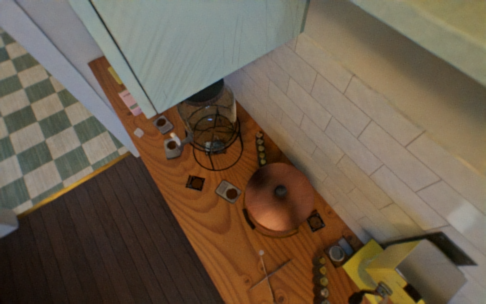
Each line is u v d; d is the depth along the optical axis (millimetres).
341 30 429
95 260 1634
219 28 367
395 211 565
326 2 423
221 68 435
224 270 771
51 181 1893
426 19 163
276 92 730
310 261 777
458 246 467
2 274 1615
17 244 1694
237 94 1019
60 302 1534
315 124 648
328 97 543
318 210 848
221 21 360
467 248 453
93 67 1175
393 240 639
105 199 1819
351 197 698
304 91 607
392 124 437
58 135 2078
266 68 701
